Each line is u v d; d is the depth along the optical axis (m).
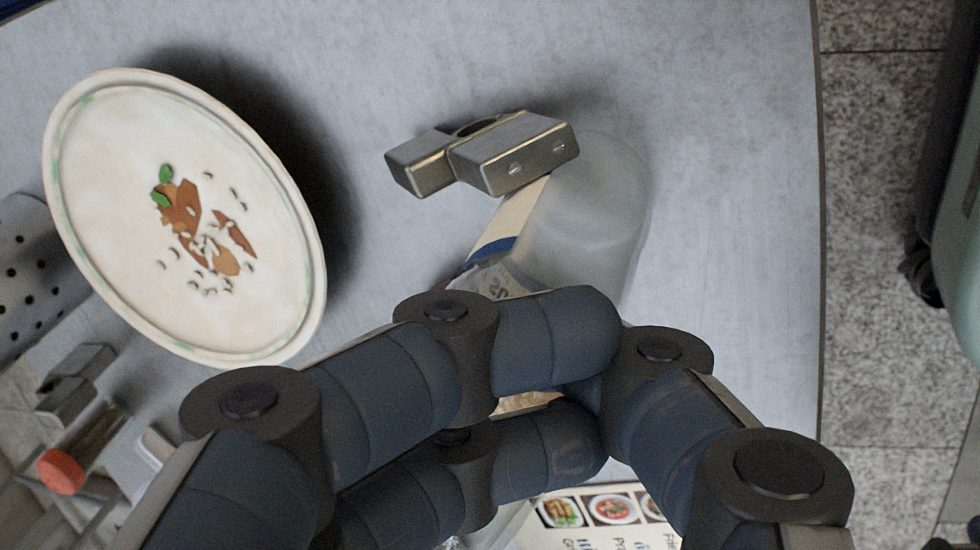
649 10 0.253
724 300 0.317
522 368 0.106
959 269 0.547
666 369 0.111
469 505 0.114
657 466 0.099
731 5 0.243
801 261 0.294
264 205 0.352
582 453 0.119
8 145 0.398
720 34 0.251
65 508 1.894
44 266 0.401
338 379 0.089
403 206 0.339
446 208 0.332
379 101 0.309
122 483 0.616
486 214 0.328
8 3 0.828
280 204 0.341
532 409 0.125
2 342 0.374
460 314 0.104
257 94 0.325
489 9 0.271
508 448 0.116
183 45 0.320
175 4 0.308
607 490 0.412
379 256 0.361
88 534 1.529
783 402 0.340
